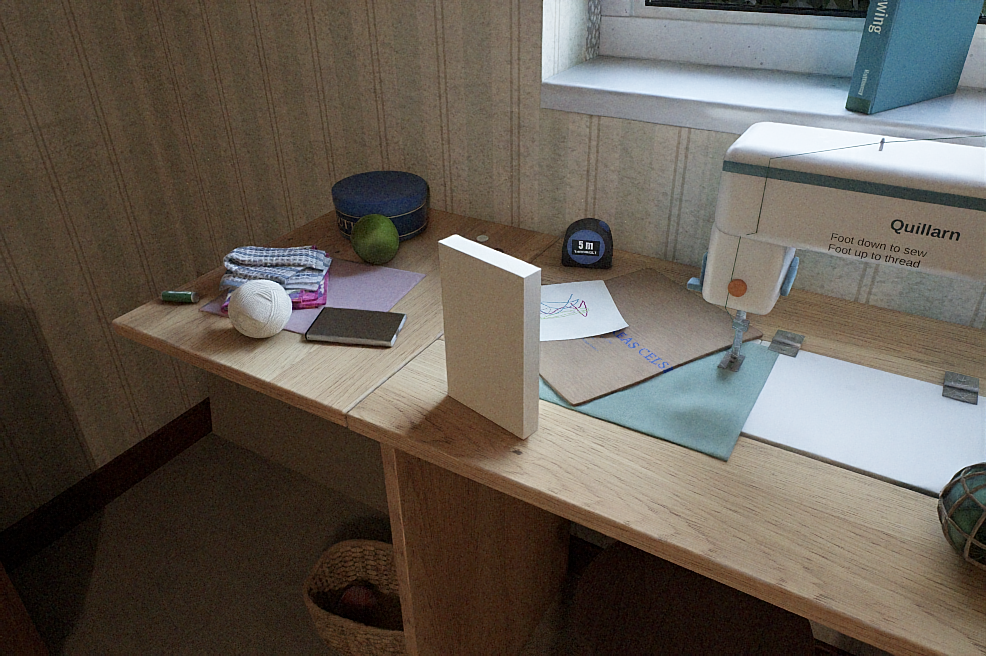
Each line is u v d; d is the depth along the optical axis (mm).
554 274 1050
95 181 1525
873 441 726
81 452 1660
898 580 588
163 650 1407
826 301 969
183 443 1887
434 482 906
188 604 1495
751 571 598
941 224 599
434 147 1234
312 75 1300
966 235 593
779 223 666
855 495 668
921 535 627
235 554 1603
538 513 1270
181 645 1416
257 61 1354
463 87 1150
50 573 1571
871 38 857
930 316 947
